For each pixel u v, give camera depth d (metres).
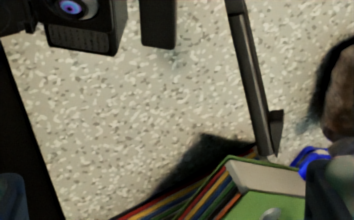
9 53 0.338
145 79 0.385
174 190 0.459
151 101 0.399
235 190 0.401
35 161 0.260
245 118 0.441
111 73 0.372
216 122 0.433
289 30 0.400
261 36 0.395
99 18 0.290
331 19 0.407
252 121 0.300
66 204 0.434
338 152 0.432
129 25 0.354
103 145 0.409
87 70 0.364
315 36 0.412
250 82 0.292
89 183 0.428
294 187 0.429
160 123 0.415
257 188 0.403
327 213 0.092
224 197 0.408
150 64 0.378
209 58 0.392
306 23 0.402
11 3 0.280
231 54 0.396
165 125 0.417
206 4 0.363
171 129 0.422
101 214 0.455
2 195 0.095
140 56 0.371
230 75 0.408
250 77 0.291
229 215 0.403
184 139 0.433
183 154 0.443
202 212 0.418
